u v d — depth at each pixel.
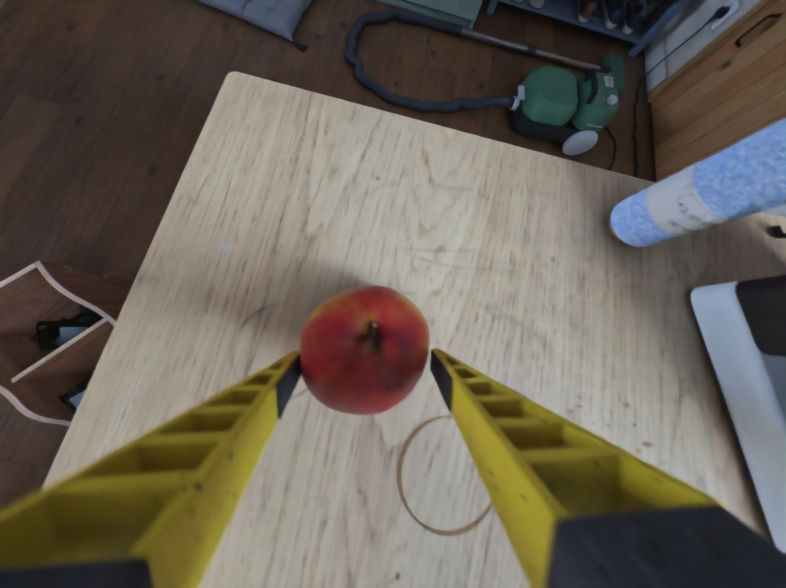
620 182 0.220
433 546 0.146
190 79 1.030
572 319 0.187
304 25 1.161
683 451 0.175
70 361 0.589
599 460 0.060
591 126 1.050
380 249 0.181
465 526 0.149
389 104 1.123
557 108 1.000
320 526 0.141
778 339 0.160
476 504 0.153
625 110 1.292
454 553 0.146
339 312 0.106
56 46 0.991
